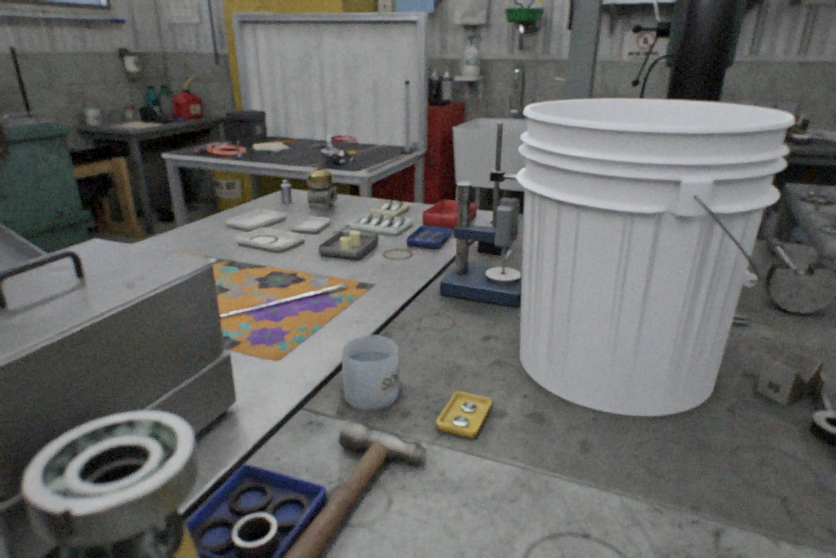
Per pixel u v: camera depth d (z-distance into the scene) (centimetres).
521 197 404.9
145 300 57.7
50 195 306.0
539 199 71.7
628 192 62.8
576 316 71.4
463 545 54.5
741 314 100.9
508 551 53.9
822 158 286.8
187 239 136.9
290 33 365.7
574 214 67.2
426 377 81.4
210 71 465.9
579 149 64.3
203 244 133.7
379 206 160.6
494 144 337.0
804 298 99.6
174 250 129.8
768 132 61.3
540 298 75.6
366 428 66.0
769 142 62.2
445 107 362.7
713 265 65.8
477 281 106.1
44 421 49.8
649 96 353.3
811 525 57.4
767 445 68.4
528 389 78.8
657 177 60.5
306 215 156.2
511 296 102.1
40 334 49.6
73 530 35.5
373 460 61.9
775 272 100.2
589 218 66.0
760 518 58.1
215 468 64.1
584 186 65.2
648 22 340.9
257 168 313.8
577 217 67.0
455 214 156.9
